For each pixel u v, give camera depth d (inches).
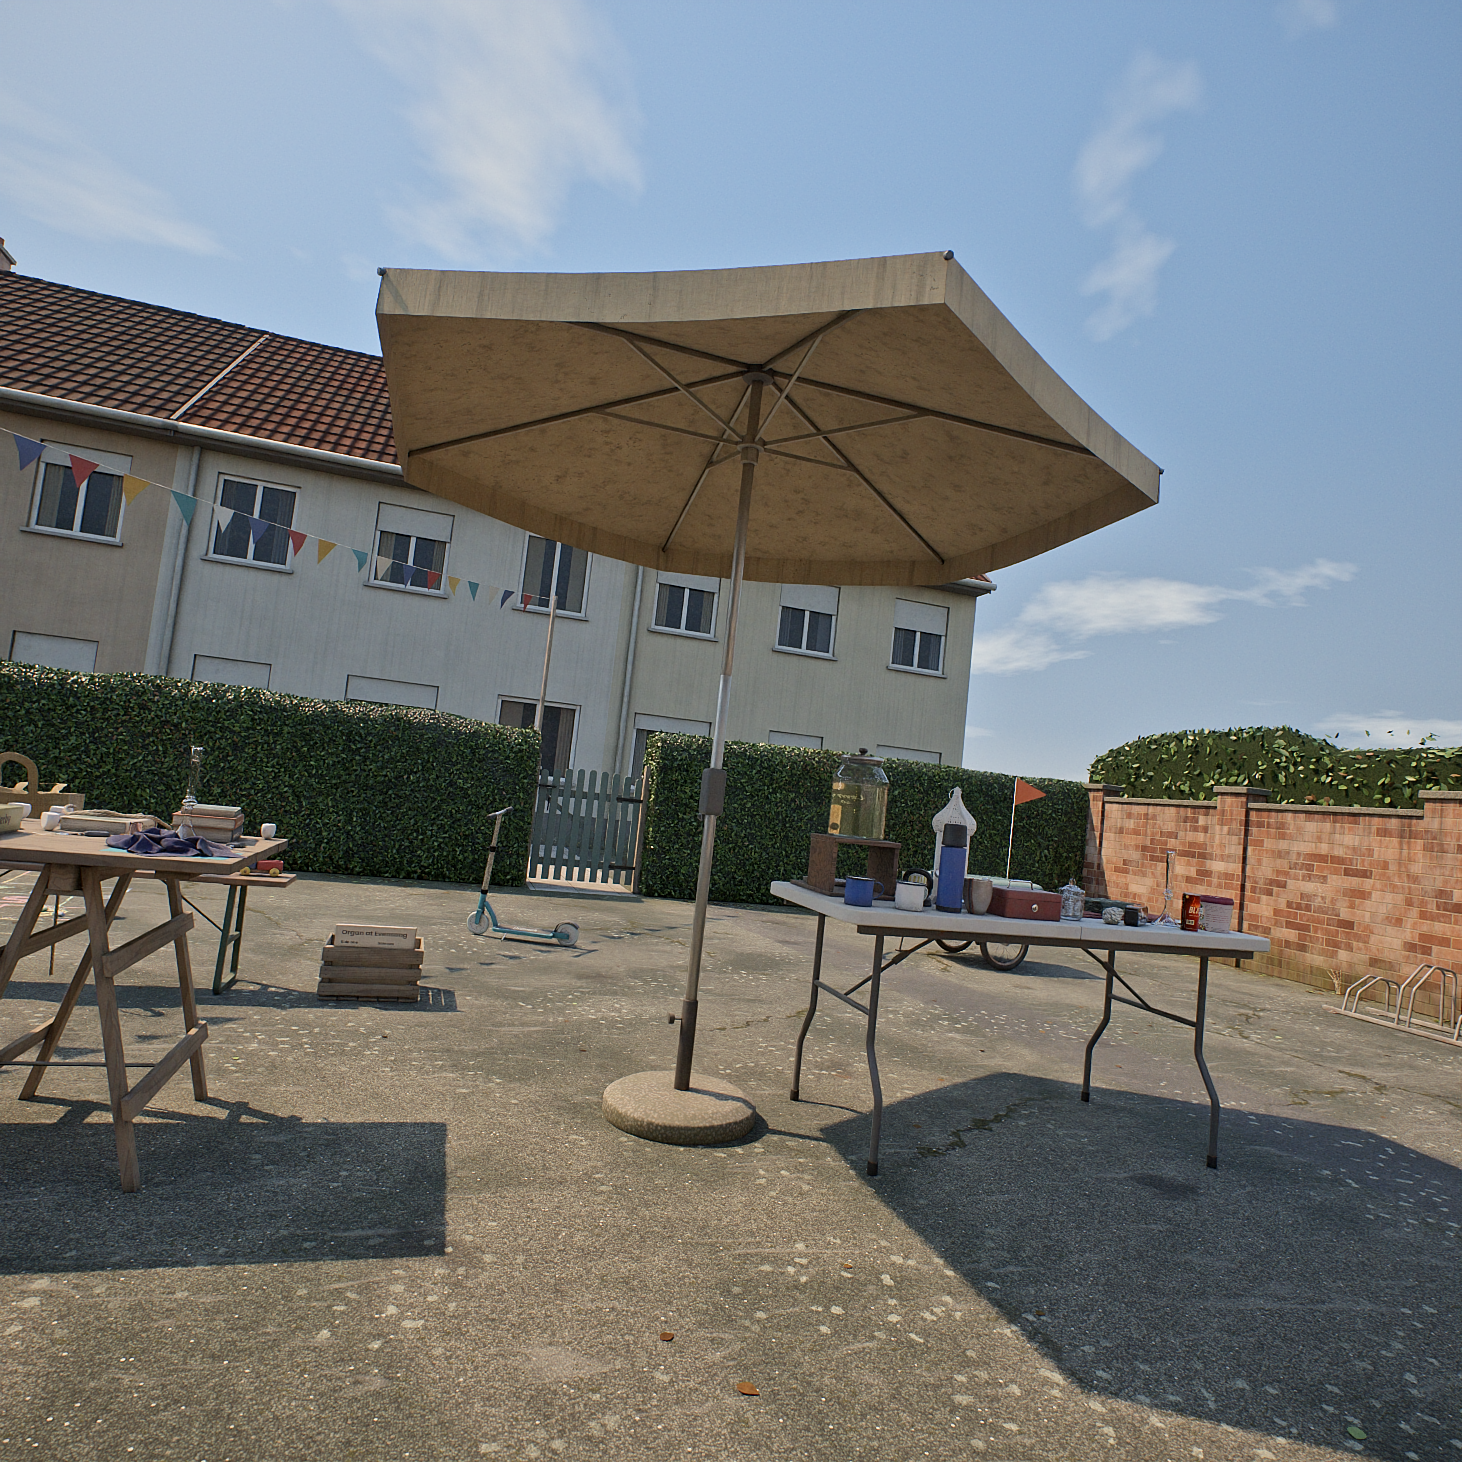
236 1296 65.76
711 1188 92.54
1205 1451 60.13
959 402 105.91
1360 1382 70.11
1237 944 114.80
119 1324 61.25
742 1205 89.40
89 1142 87.97
